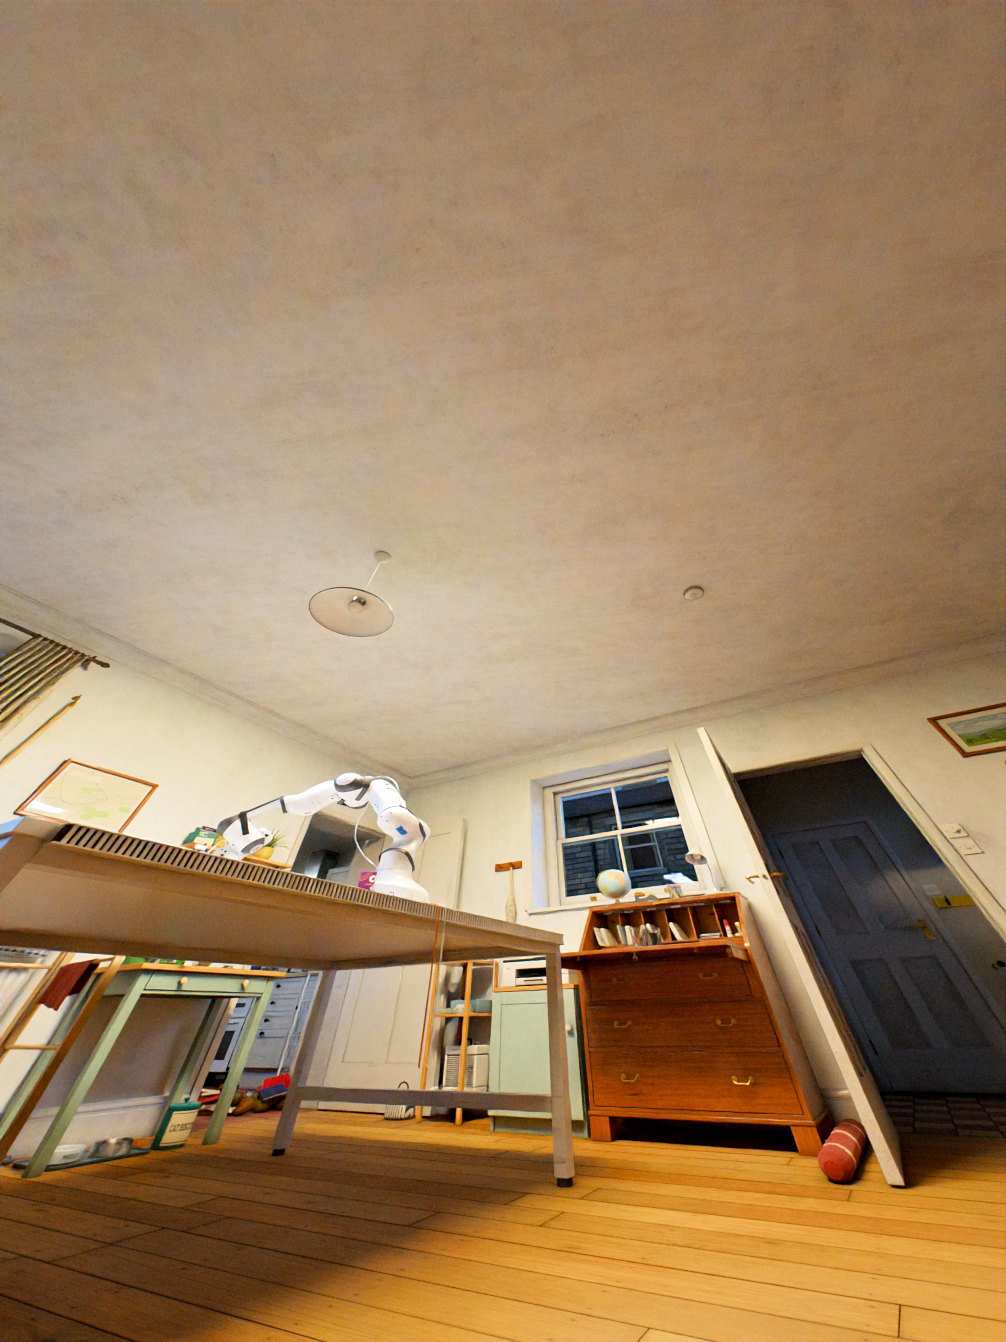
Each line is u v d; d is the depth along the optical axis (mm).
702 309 1618
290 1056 3758
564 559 2483
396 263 1506
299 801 1788
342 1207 1253
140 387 1783
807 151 1327
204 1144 1968
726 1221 1116
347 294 1568
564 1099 1519
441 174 1350
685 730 3684
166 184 1357
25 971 1977
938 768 2698
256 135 1285
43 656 2527
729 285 1567
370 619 2121
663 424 1929
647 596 2711
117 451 1979
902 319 1652
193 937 1631
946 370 1786
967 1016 2991
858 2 1133
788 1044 1894
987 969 3094
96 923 1388
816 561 2525
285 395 1815
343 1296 841
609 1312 777
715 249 1493
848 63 1206
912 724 2943
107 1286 890
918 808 2587
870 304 1615
